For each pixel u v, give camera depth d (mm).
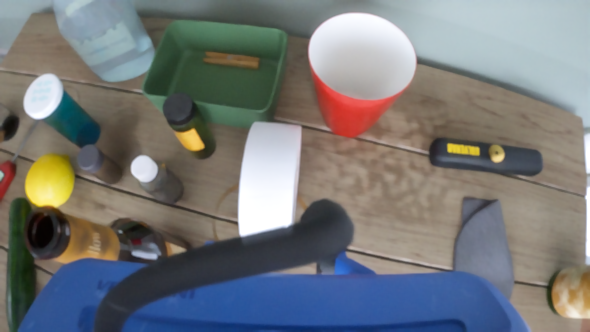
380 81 395
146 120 434
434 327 124
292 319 126
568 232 375
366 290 145
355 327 124
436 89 441
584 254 364
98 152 355
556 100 446
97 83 456
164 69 422
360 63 395
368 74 404
